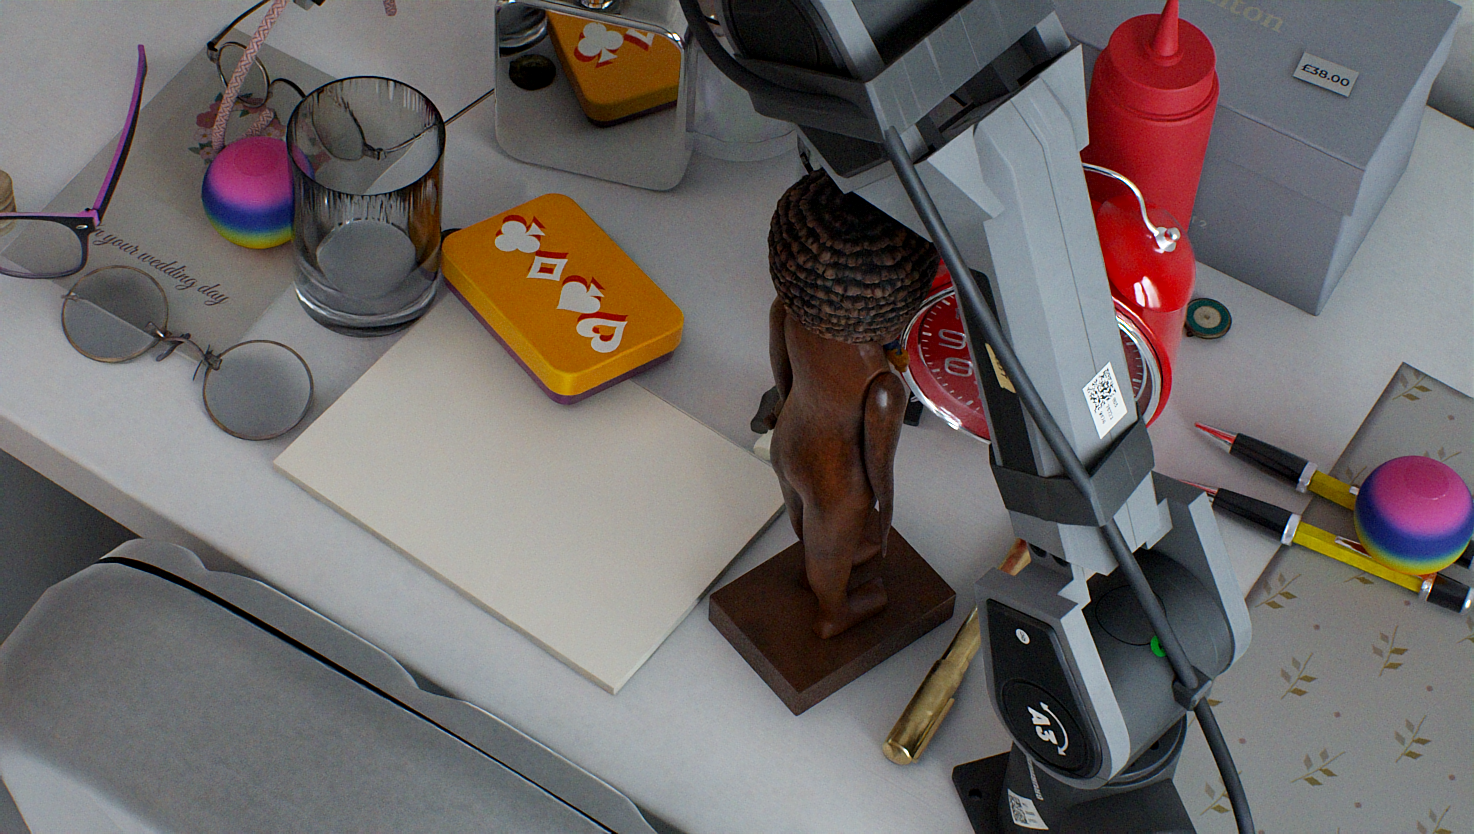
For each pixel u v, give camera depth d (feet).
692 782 4.204
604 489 4.461
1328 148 4.482
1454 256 4.838
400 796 3.858
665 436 4.523
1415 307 4.771
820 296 3.655
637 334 4.547
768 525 4.457
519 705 4.263
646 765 4.216
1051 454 3.592
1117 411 3.617
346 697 3.970
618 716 4.261
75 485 4.534
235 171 4.620
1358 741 4.290
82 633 4.074
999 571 3.755
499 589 4.349
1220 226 4.721
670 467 4.490
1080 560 3.678
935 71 3.356
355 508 4.419
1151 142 4.302
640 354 4.546
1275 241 4.680
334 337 4.630
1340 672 4.359
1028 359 3.518
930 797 4.208
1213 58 4.283
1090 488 3.581
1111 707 3.727
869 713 4.283
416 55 4.982
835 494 3.980
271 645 4.036
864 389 3.809
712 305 4.702
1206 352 4.696
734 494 4.467
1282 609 4.418
